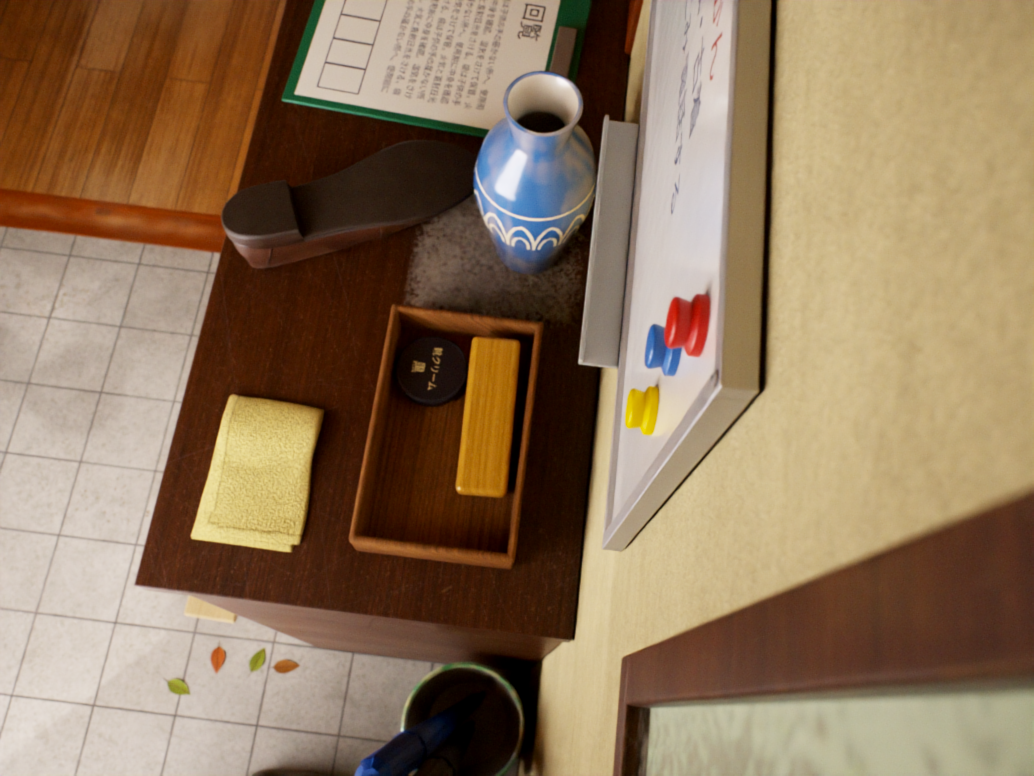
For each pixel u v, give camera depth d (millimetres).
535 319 940
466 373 890
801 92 291
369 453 834
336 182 911
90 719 1635
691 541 373
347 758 1630
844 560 205
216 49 2128
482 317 884
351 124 1011
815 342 245
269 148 997
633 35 1029
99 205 1979
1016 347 144
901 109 204
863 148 226
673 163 492
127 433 1816
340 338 925
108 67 2100
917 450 174
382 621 975
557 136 736
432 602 840
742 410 316
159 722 1638
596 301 624
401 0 1066
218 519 853
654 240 533
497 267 958
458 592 844
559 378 919
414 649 1387
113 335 1885
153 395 1845
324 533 858
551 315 943
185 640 1687
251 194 891
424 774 1000
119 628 1690
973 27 173
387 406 895
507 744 1462
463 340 923
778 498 261
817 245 254
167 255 1951
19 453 1794
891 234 201
